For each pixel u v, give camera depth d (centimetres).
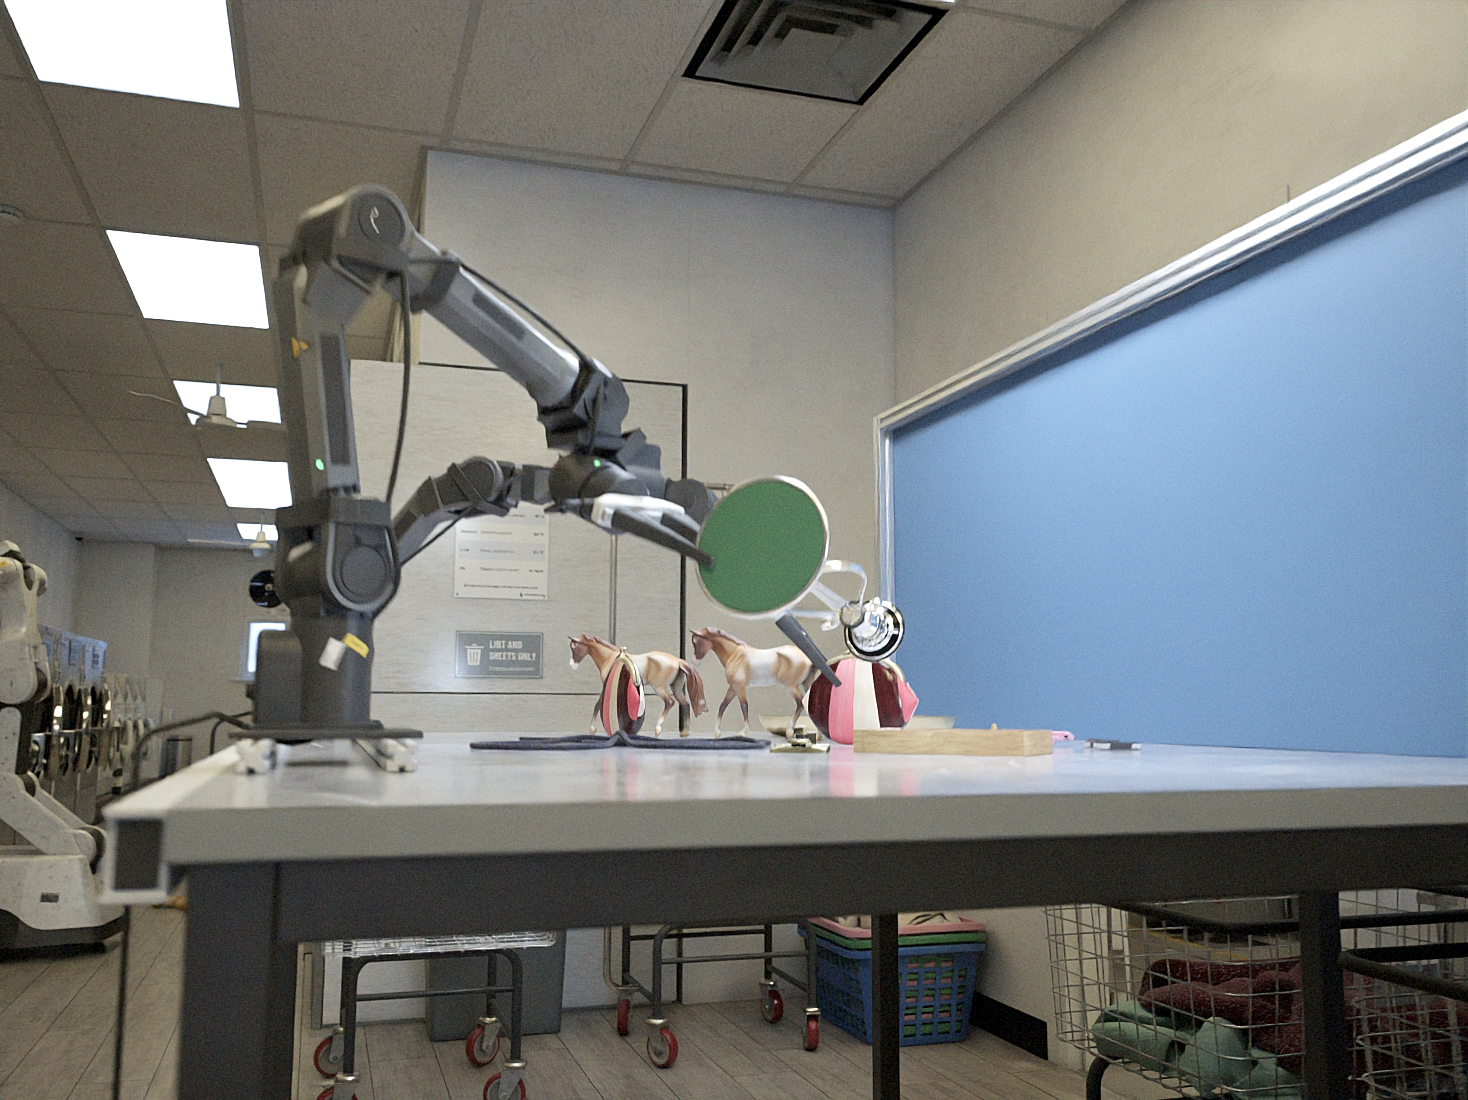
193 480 1052.3
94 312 600.7
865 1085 326.7
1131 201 331.1
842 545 451.6
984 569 211.2
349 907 58.9
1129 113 333.6
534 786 73.0
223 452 934.6
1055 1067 343.8
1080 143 355.1
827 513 451.3
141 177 446.9
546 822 61.1
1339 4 264.5
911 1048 362.3
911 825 66.9
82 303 587.9
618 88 381.0
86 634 1431.2
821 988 397.8
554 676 414.9
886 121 401.7
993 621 207.6
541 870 61.7
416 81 377.2
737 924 354.6
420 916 59.8
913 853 67.8
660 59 363.8
